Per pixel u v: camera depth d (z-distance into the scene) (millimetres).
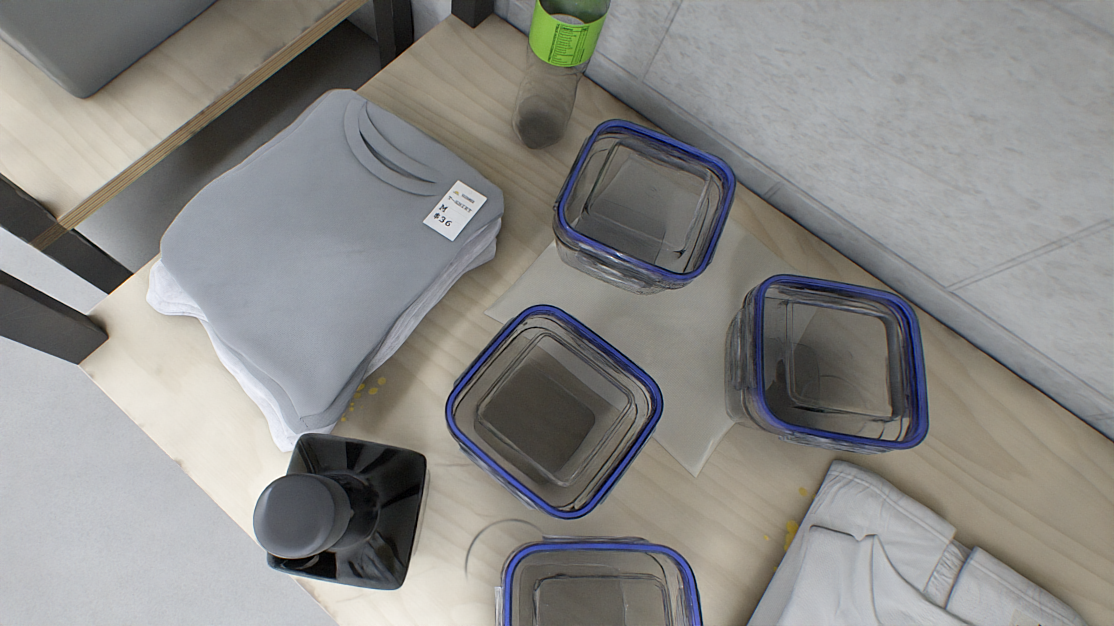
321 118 479
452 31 579
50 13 450
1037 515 453
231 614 565
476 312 484
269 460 437
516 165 532
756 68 450
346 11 596
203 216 443
